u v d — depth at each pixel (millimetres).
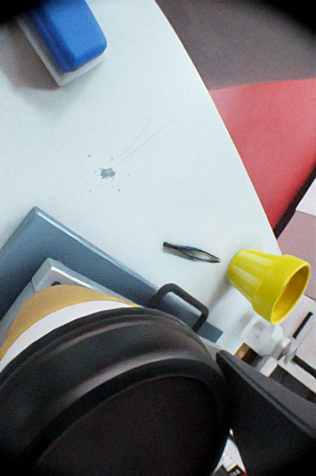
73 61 134
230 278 374
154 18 176
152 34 181
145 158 224
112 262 224
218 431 55
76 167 192
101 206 217
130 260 260
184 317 326
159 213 258
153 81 198
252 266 338
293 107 1505
